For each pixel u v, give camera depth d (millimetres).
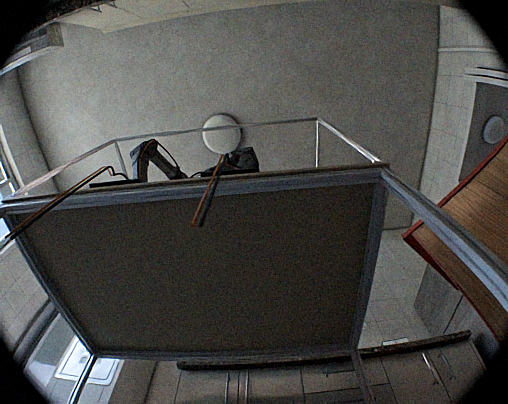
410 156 2475
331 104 2257
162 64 2102
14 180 2154
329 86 2186
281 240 835
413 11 1867
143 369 1541
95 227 815
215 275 908
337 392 1029
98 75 2127
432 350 1119
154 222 804
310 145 2436
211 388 1104
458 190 806
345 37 1996
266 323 1032
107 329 1076
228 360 1111
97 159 2501
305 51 2056
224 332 1063
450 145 2066
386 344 1226
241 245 845
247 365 1173
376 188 732
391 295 2053
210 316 1014
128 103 2251
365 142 2417
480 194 728
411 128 2343
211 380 1139
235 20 1948
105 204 737
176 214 790
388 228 2880
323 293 950
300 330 1055
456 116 1938
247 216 792
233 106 2272
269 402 1026
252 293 950
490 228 646
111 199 737
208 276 911
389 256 2485
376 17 1911
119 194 722
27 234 835
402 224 2855
